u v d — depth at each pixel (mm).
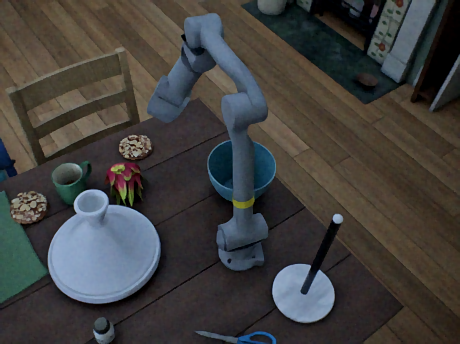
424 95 2679
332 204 2246
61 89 1396
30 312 1050
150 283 1118
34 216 1192
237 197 1011
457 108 2771
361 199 2279
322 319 1096
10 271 1106
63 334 1025
